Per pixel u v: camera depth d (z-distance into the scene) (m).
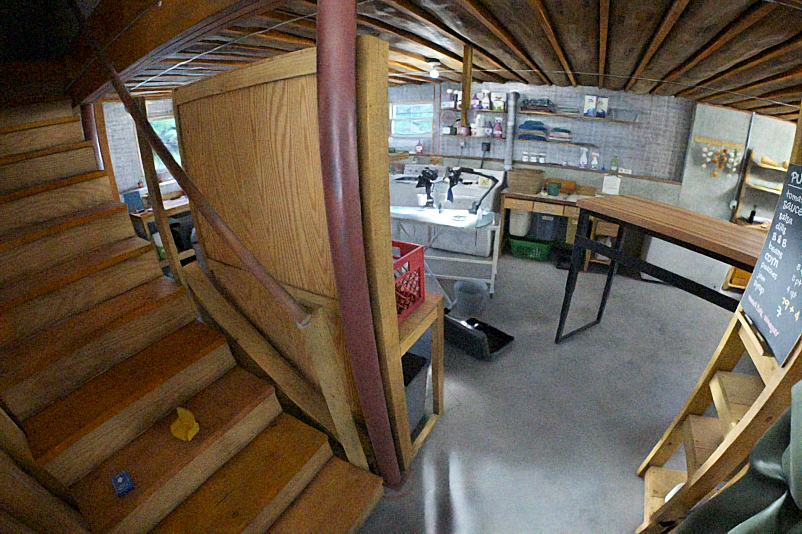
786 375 0.607
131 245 1.185
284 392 1.283
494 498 1.323
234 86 0.865
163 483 0.732
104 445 0.715
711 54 1.455
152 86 2.264
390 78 3.625
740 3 0.761
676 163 3.544
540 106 3.794
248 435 1.127
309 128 0.838
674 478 1.243
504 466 1.497
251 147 0.952
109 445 0.733
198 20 0.666
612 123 3.648
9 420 0.472
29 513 0.320
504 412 1.851
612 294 3.278
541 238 3.858
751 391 0.904
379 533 1.123
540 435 1.687
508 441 1.650
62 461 0.558
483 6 1.377
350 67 0.637
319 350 0.959
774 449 0.440
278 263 1.126
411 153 4.687
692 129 3.240
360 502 1.110
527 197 3.626
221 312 1.302
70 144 1.113
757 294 0.826
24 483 0.339
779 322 0.680
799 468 0.280
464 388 2.035
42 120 1.116
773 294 0.737
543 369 2.221
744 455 0.734
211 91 0.912
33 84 1.066
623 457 1.514
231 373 1.259
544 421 1.783
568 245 4.379
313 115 0.817
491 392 2.008
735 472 0.852
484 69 3.163
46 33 1.298
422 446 1.599
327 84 0.630
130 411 0.831
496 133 3.965
